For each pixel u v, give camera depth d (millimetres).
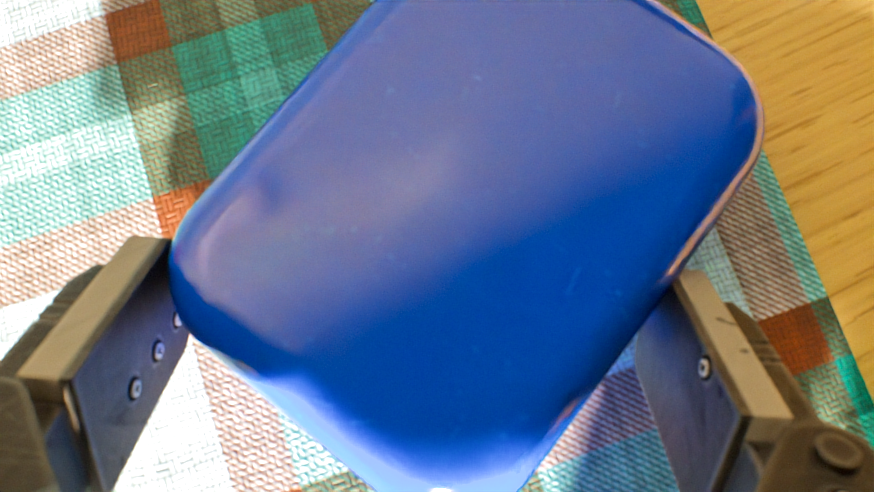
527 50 106
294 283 99
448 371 97
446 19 107
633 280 100
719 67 107
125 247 105
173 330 112
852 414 132
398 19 107
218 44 144
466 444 96
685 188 103
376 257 100
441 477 95
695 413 95
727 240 138
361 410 96
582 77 106
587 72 106
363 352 98
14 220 136
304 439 129
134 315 96
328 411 97
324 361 97
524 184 102
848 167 142
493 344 98
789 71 146
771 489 70
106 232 136
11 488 64
